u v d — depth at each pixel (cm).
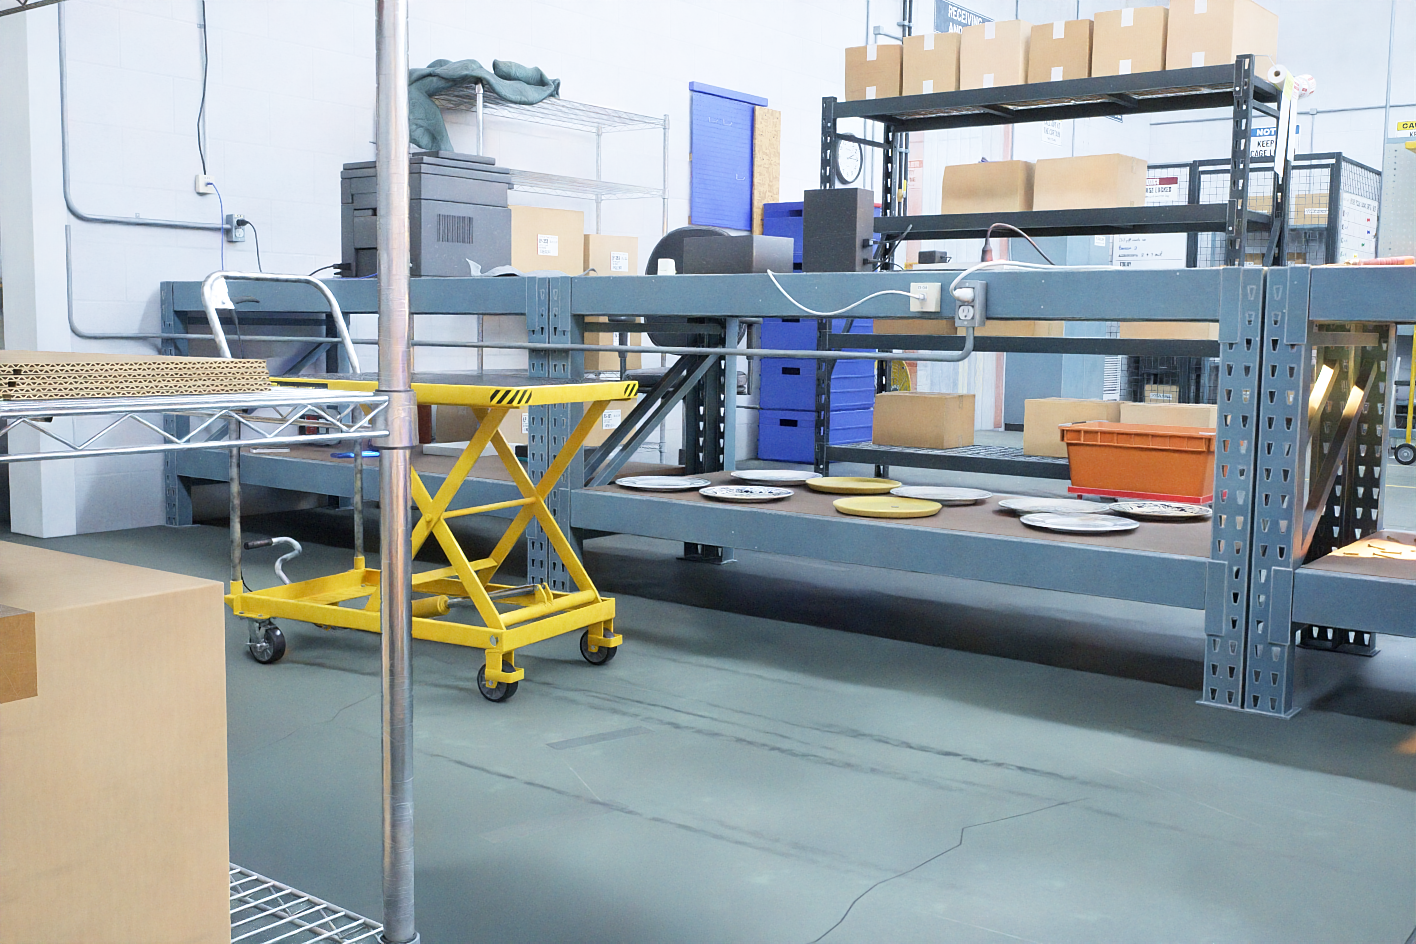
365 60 578.4
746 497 364.7
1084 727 272.0
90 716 103.5
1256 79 571.1
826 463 674.4
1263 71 579.4
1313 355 1163.8
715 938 175.8
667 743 257.5
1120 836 213.5
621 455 414.0
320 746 252.6
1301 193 1195.6
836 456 669.1
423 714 274.2
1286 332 274.4
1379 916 185.5
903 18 905.6
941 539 323.7
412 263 458.4
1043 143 1095.3
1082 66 586.9
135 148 501.7
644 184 722.8
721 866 199.3
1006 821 219.3
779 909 184.8
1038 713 281.5
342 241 481.3
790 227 784.0
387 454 111.6
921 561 327.2
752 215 792.0
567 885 191.7
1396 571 276.5
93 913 104.8
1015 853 205.9
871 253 347.5
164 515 521.0
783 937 176.4
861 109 647.7
